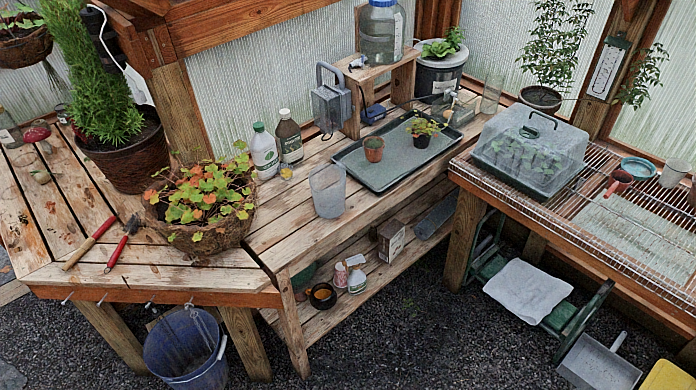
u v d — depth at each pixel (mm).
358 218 1451
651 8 1312
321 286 1839
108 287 1292
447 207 2075
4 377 1884
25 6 1442
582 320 1563
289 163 1568
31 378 1886
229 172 1307
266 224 1425
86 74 1308
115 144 1449
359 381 1818
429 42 1863
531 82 1795
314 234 1379
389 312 2047
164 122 1359
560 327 1783
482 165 1523
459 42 1765
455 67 1759
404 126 1764
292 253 1328
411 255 1975
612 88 1493
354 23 1705
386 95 1960
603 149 1593
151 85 1252
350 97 1581
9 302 2164
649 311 1811
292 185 1550
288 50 1562
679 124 1451
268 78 1567
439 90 1822
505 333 1947
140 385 1844
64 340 2006
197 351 1888
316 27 1592
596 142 1654
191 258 1330
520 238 2246
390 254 1903
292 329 1531
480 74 1971
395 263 1946
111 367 1906
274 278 1325
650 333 1933
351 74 1544
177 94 1293
